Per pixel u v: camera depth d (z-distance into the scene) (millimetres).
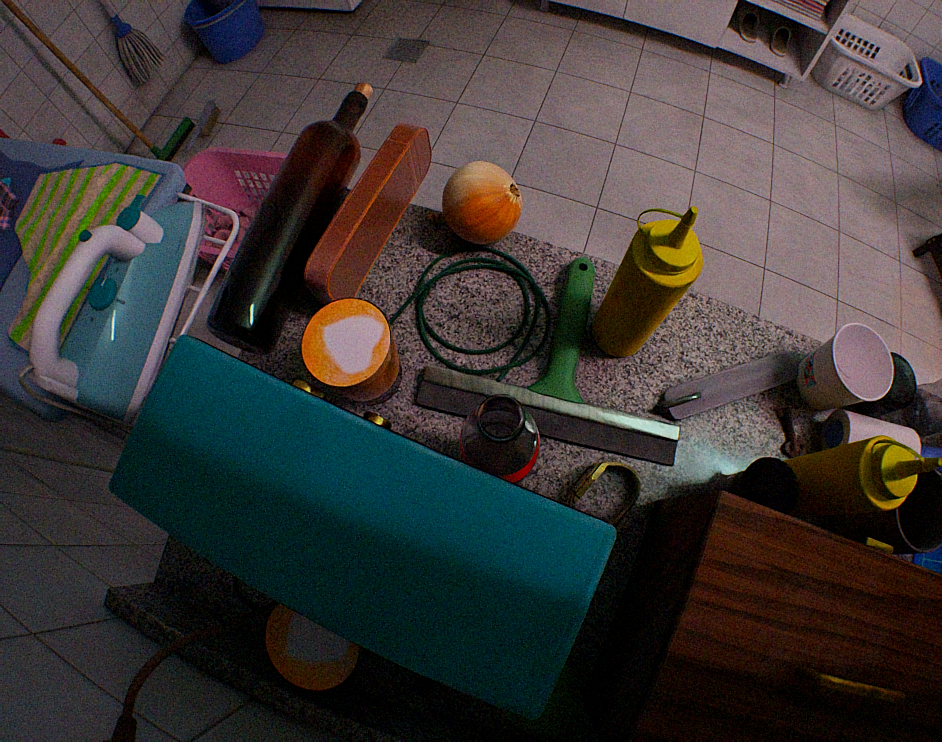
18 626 248
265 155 1306
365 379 375
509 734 388
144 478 263
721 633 283
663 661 281
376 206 458
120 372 447
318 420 272
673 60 1743
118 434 1354
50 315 369
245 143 1642
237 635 400
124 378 452
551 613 244
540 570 251
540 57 1736
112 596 353
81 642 281
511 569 251
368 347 381
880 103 1643
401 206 513
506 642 241
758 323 489
